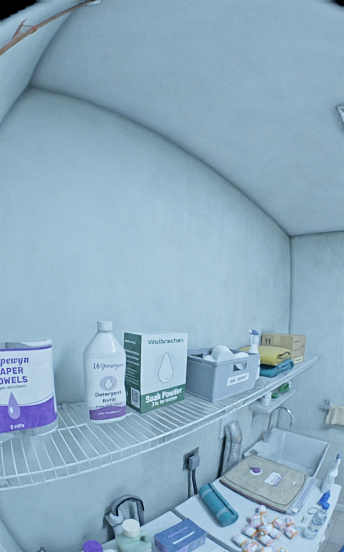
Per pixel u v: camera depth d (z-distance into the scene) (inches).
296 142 27.28
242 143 30.86
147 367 24.20
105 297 27.33
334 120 18.67
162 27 7.23
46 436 21.97
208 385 28.43
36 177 18.41
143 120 25.83
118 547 18.30
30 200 18.65
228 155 35.15
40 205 19.67
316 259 68.00
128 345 25.18
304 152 29.39
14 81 7.05
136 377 24.19
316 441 61.80
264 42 8.30
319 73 10.65
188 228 36.86
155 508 35.56
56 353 23.17
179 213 35.08
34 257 20.32
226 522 27.08
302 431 70.42
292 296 75.39
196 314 39.82
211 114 24.25
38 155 17.68
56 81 13.18
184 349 28.59
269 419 64.36
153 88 18.65
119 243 27.95
